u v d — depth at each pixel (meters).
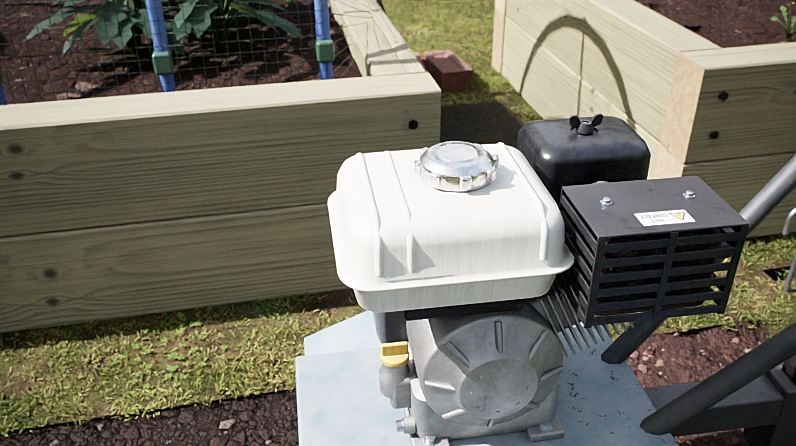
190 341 1.314
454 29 2.915
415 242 0.541
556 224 0.559
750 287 1.435
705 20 1.794
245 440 1.123
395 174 0.601
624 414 0.734
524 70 2.251
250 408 1.180
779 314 1.362
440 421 0.683
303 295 1.417
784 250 1.536
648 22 1.597
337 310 1.386
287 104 1.221
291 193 1.307
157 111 1.193
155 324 1.356
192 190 1.265
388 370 0.686
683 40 1.488
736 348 1.298
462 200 0.565
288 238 1.353
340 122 1.256
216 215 1.303
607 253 0.546
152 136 1.202
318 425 0.725
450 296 0.573
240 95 1.250
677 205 0.563
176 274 1.344
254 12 1.517
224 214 1.305
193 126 1.207
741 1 1.934
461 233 0.545
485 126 2.098
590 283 0.548
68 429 1.137
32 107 1.213
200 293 1.376
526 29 2.197
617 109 1.701
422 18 3.059
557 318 0.647
